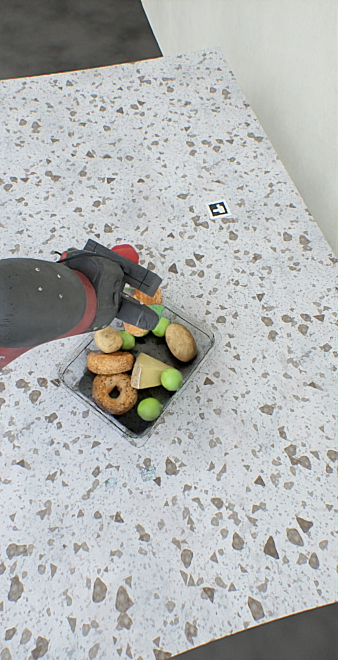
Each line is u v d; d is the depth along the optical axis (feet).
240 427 2.835
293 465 2.718
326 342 3.148
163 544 2.501
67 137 4.278
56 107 4.502
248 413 2.882
